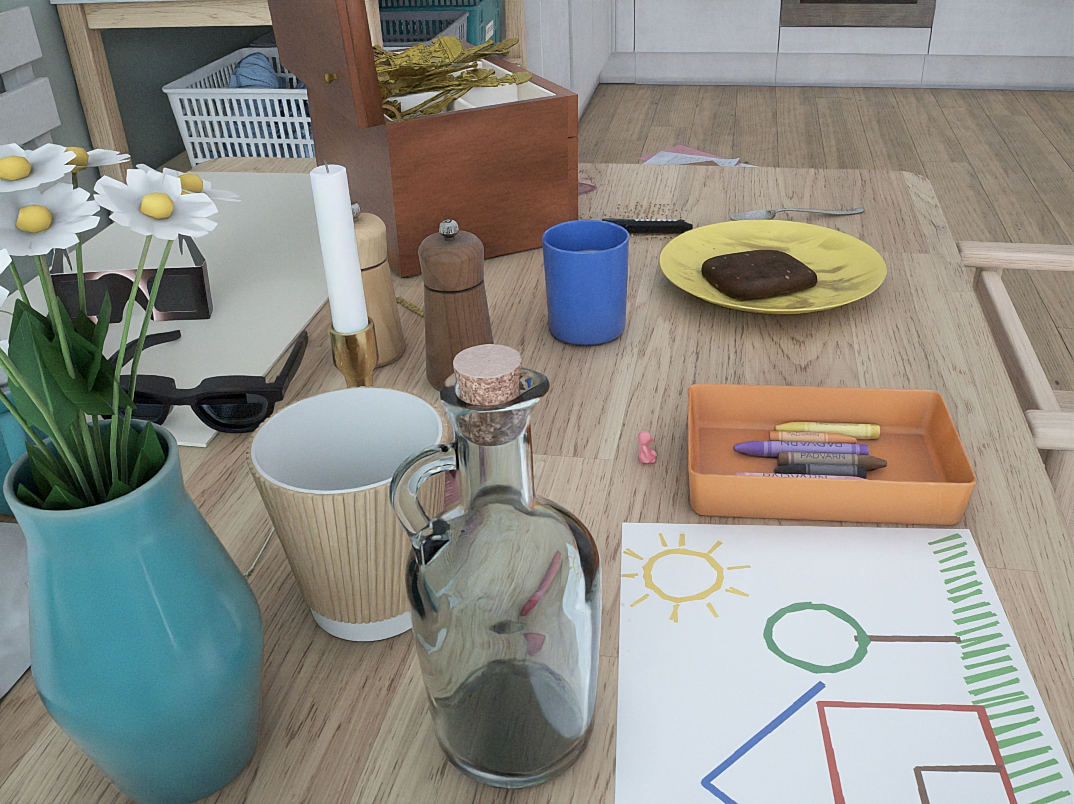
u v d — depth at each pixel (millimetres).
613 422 729
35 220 311
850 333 828
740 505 620
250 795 468
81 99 1762
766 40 4169
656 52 4345
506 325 867
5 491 391
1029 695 497
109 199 323
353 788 469
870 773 463
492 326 867
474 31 2363
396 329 812
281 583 595
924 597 560
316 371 813
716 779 464
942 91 4145
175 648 412
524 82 969
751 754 475
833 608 556
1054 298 2494
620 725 494
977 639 531
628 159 3547
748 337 830
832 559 591
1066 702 492
